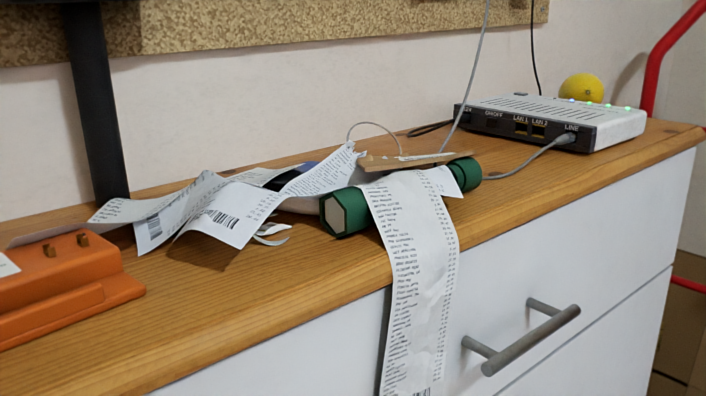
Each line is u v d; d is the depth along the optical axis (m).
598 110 0.664
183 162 0.545
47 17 0.428
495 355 0.456
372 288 0.380
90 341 0.294
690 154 0.736
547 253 0.544
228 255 0.389
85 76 0.425
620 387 0.793
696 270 1.288
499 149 0.636
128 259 0.385
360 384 0.408
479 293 0.482
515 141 0.668
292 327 0.342
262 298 0.334
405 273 0.396
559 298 0.587
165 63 0.509
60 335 0.300
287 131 0.615
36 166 0.461
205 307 0.325
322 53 0.619
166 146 0.530
